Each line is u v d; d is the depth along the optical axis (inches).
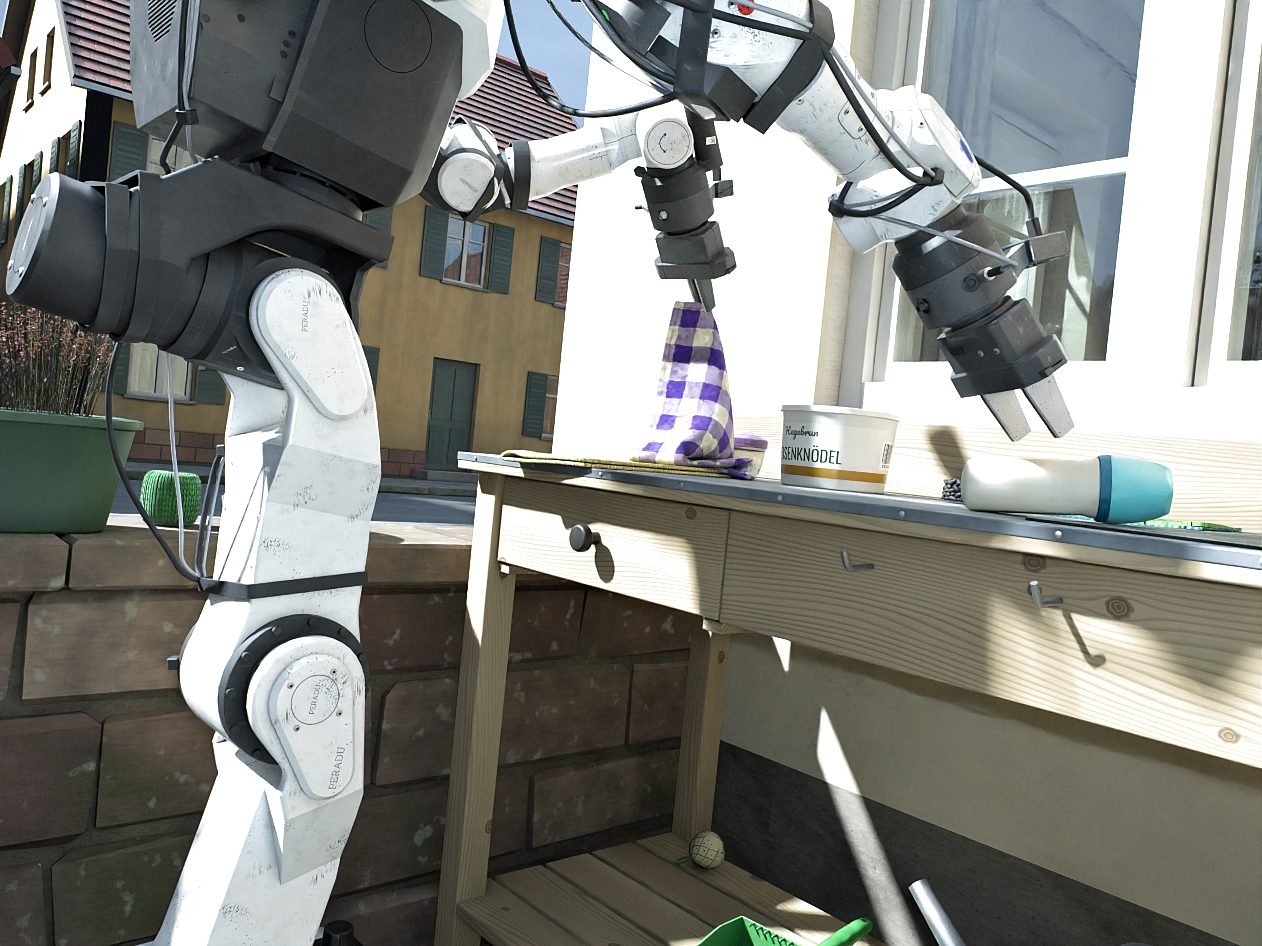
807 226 71.16
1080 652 30.53
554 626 64.80
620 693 69.02
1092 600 30.35
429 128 36.70
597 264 89.23
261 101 33.27
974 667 33.14
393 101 35.43
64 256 30.82
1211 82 53.97
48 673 45.36
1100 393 57.47
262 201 34.36
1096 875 53.36
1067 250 35.56
